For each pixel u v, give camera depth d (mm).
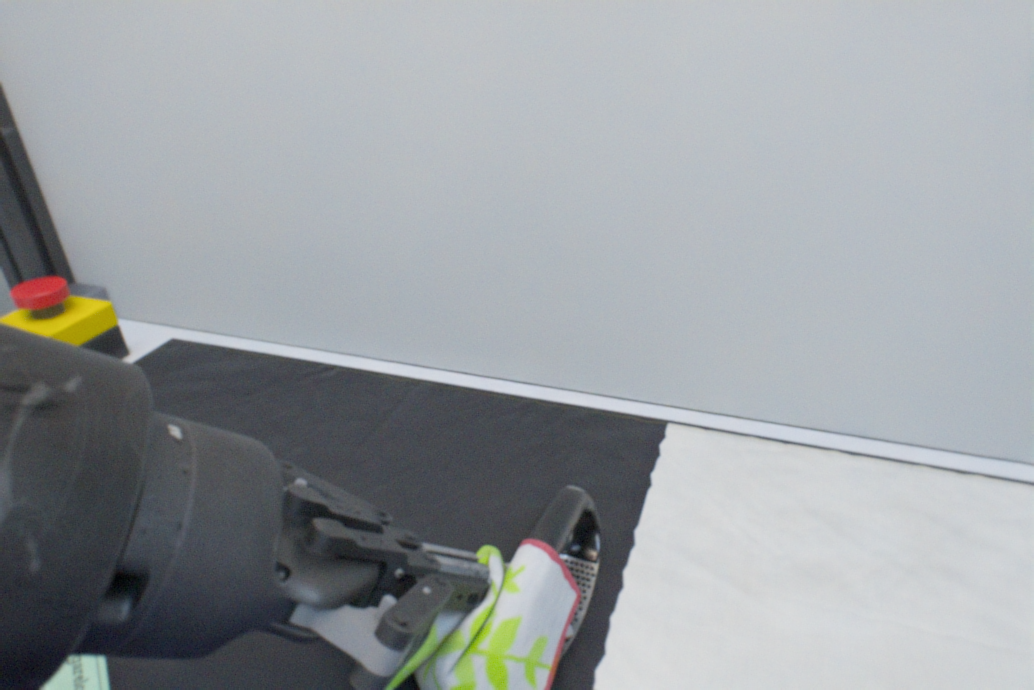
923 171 400
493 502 443
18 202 628
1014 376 438
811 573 385
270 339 640
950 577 380
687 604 369
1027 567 384
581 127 453
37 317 573
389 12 459
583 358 537
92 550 171
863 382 472
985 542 401
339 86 496
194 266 628
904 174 404
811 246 441
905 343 450
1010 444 459
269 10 487
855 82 391
